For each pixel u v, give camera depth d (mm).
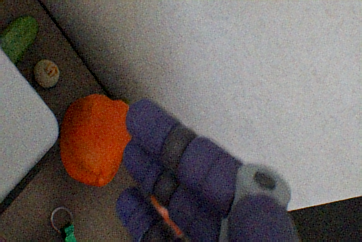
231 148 416
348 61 303
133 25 376
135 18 369
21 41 325
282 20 307
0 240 289
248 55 339
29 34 335
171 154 104
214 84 375
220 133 410
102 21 390
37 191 325
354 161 356
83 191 363
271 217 79
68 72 394
